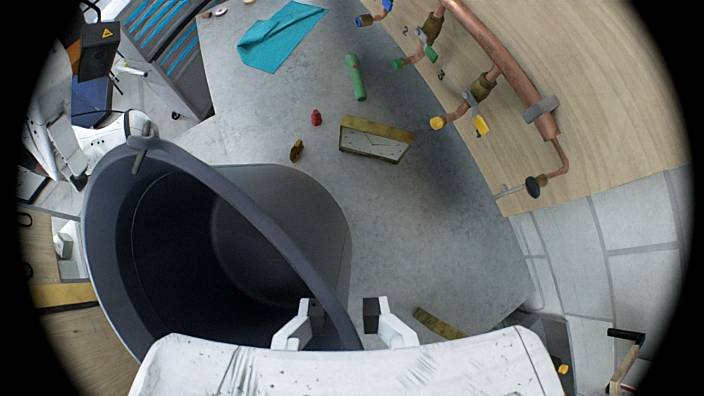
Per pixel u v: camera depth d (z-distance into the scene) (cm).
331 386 8.5
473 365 8.9
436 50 44.0
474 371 8.6
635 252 26.3
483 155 47.1
